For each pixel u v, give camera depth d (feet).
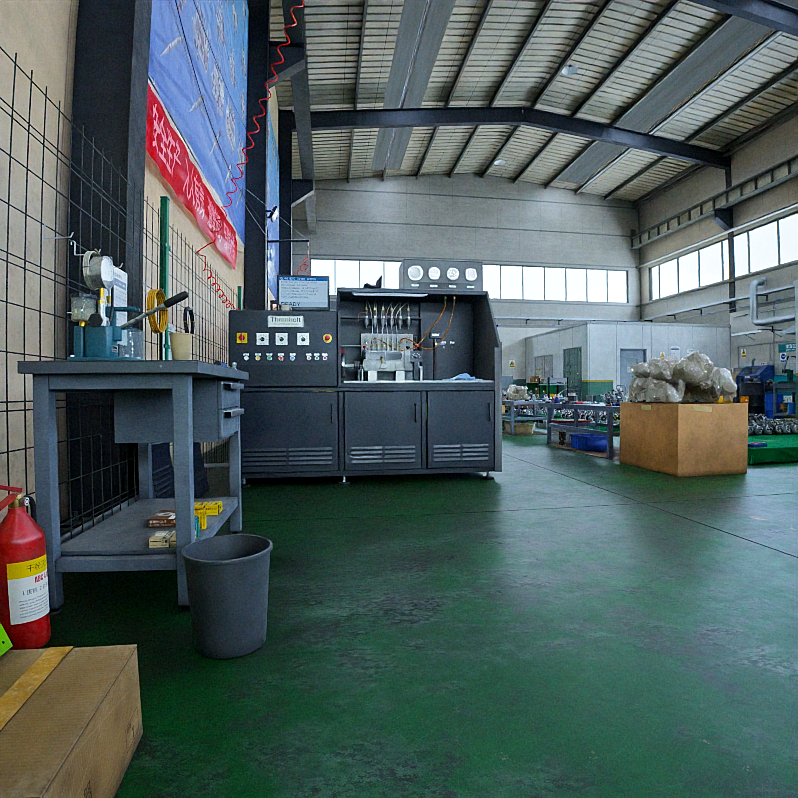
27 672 2.810
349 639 4.641
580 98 49.005
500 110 50.577
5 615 4.132
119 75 8.843
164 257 9.799
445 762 3.018
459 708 3.575
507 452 18.890
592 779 2.830
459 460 12.831
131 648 3.168
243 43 25.792
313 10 34.911
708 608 5.115
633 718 3.386
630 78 44.904
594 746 3.119
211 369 5.678
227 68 21.466
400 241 66.870
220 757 3.041
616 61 42.863
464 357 15.160
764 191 49.789
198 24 16.514
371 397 12.486
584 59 43.179
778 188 48.044
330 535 8.098
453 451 12.790
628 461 15.318
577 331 54.911
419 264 14.061
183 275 16.210
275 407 12.152
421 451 12.760
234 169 24.318
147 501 7.674
